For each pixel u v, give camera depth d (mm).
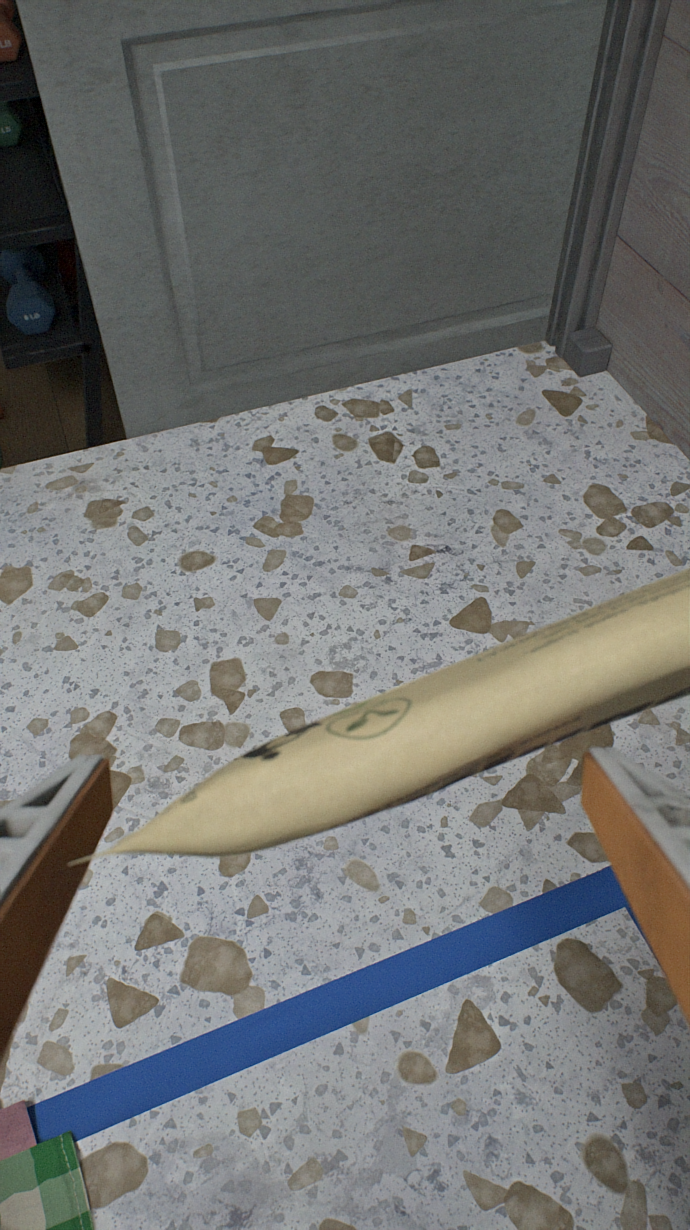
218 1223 394
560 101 1492
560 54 1434
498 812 517
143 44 1229
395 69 1361
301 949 469
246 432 732
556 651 128
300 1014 448
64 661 588
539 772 533
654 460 707
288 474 700
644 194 670
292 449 719
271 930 475
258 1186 403
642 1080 429
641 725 553
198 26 1226
